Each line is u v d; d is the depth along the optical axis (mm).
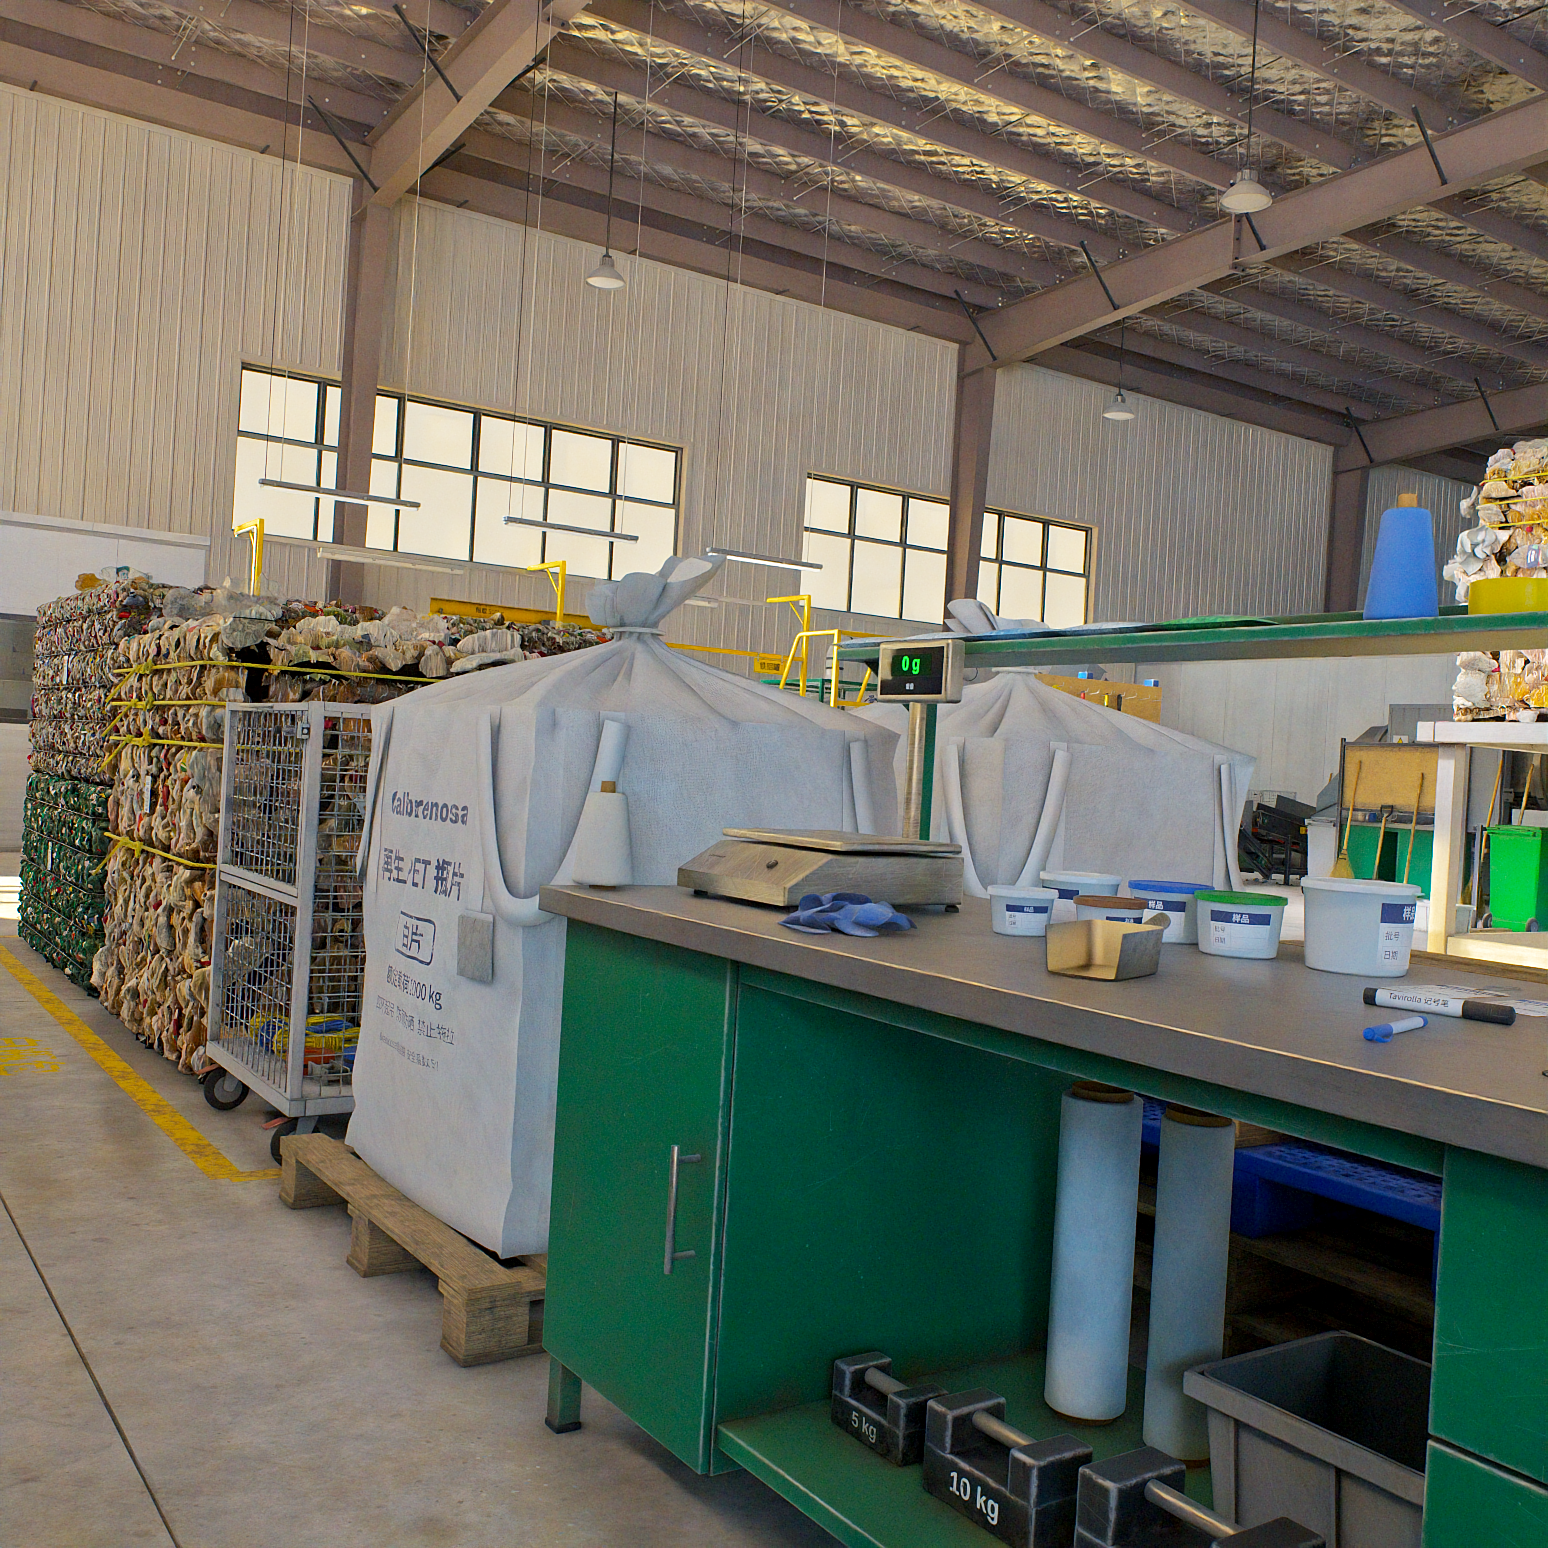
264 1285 2898
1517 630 1636
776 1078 2009
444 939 2916
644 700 2889
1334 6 14749
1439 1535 1121
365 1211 2979
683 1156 1985
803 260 21458
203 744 4461
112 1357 2525
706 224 19858
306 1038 4070
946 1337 2196
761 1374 2012
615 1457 2270
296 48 15622
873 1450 1921
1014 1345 2273
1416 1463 1779
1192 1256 1917
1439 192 16782
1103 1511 1572
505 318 19102
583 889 2308
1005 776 3374
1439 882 8085
